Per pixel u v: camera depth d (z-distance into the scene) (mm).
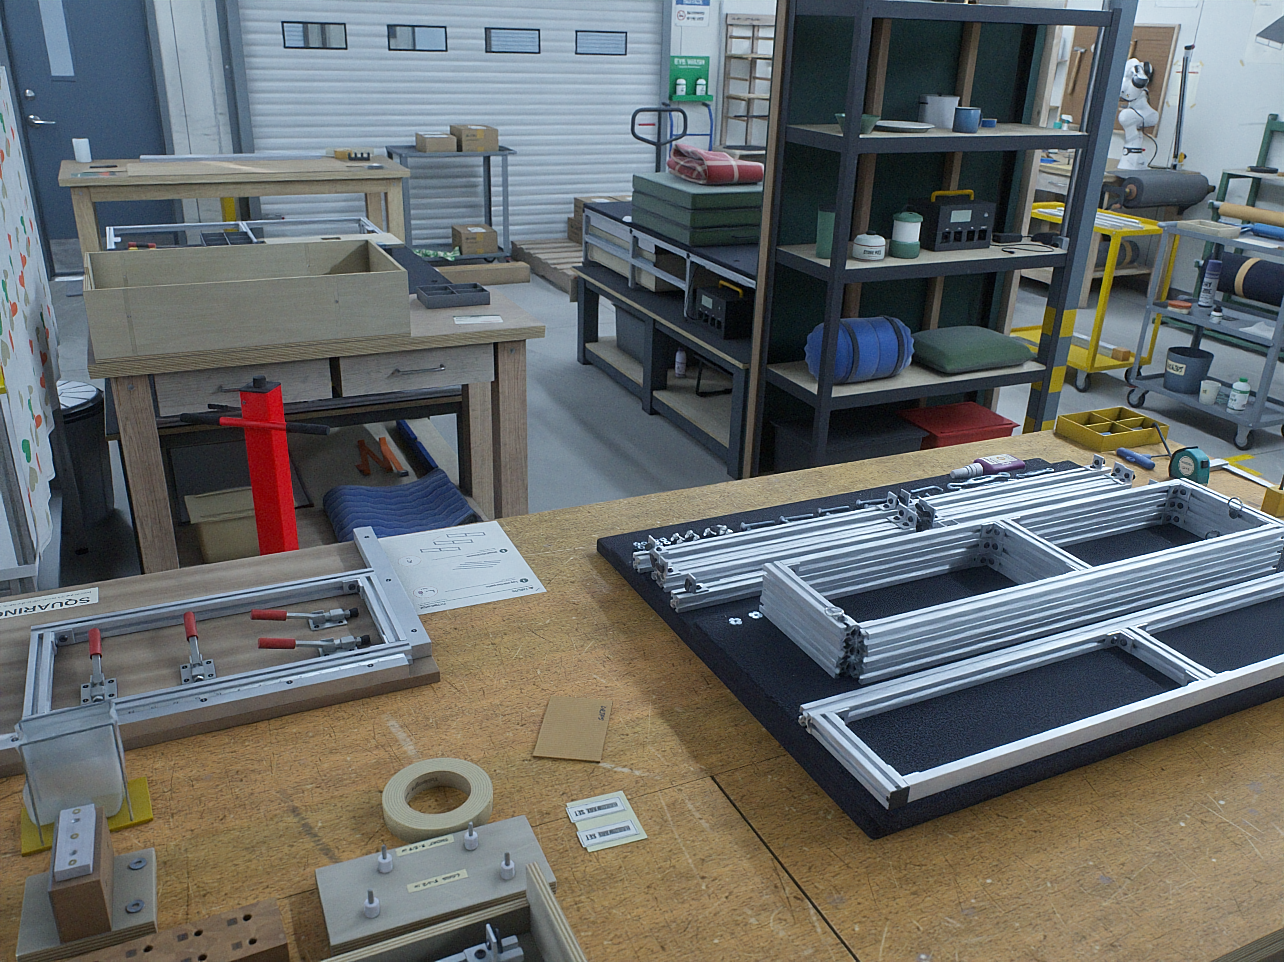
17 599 1600
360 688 1423
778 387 4229
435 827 1176
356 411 3594
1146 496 1819
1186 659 1408
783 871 1166
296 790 1259
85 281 2714
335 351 2941
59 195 7086
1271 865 1200
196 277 3157
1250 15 6920
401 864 1130
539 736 1362
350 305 2914
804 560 1521
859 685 1372
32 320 2668
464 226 7847
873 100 3867
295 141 7419
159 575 1682
